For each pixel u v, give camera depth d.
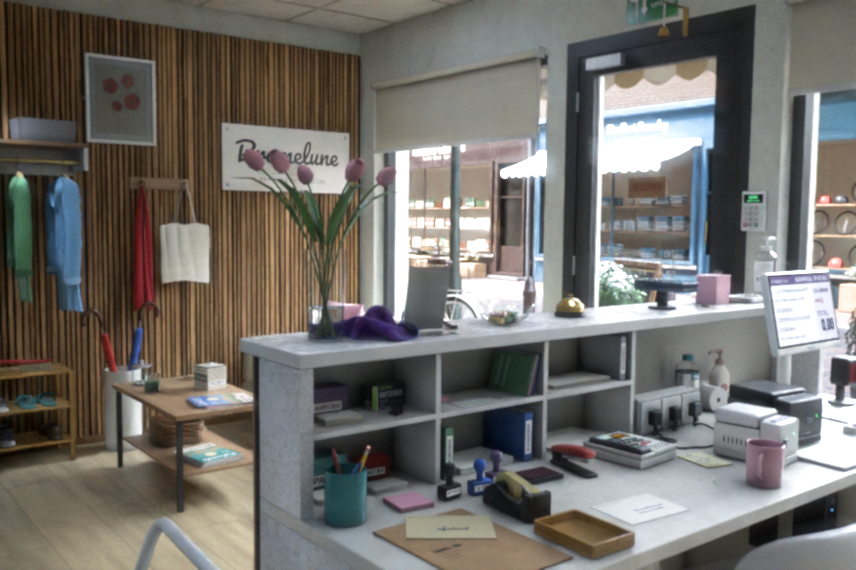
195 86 5.149
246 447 4.848
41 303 4.687
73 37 4.713
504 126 4.739
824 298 2.550
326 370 1.797
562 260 4.458
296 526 1.598
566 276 4.441
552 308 4.529
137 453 4.703
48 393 4.624
